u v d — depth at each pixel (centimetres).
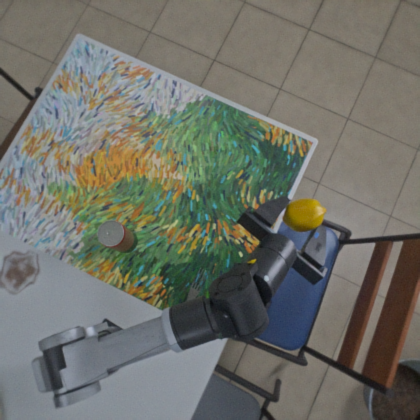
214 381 120.3
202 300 52.0
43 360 59.4
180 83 108.3
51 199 102.9
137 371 95.6
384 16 194.0
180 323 50.9
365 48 191.1
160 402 94.3
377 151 182.0
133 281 99.1
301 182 179.7
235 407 118.7
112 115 106.8
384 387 84.4
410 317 86.7
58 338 55.0
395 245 174.4
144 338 52.5
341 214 177.0
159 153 104.9
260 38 192.4
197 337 50.8
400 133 183.5
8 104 187.2
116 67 109.3
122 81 108.5
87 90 108.1
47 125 106.5
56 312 98.1
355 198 178.3
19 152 105.2
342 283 171.7
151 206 102.4
